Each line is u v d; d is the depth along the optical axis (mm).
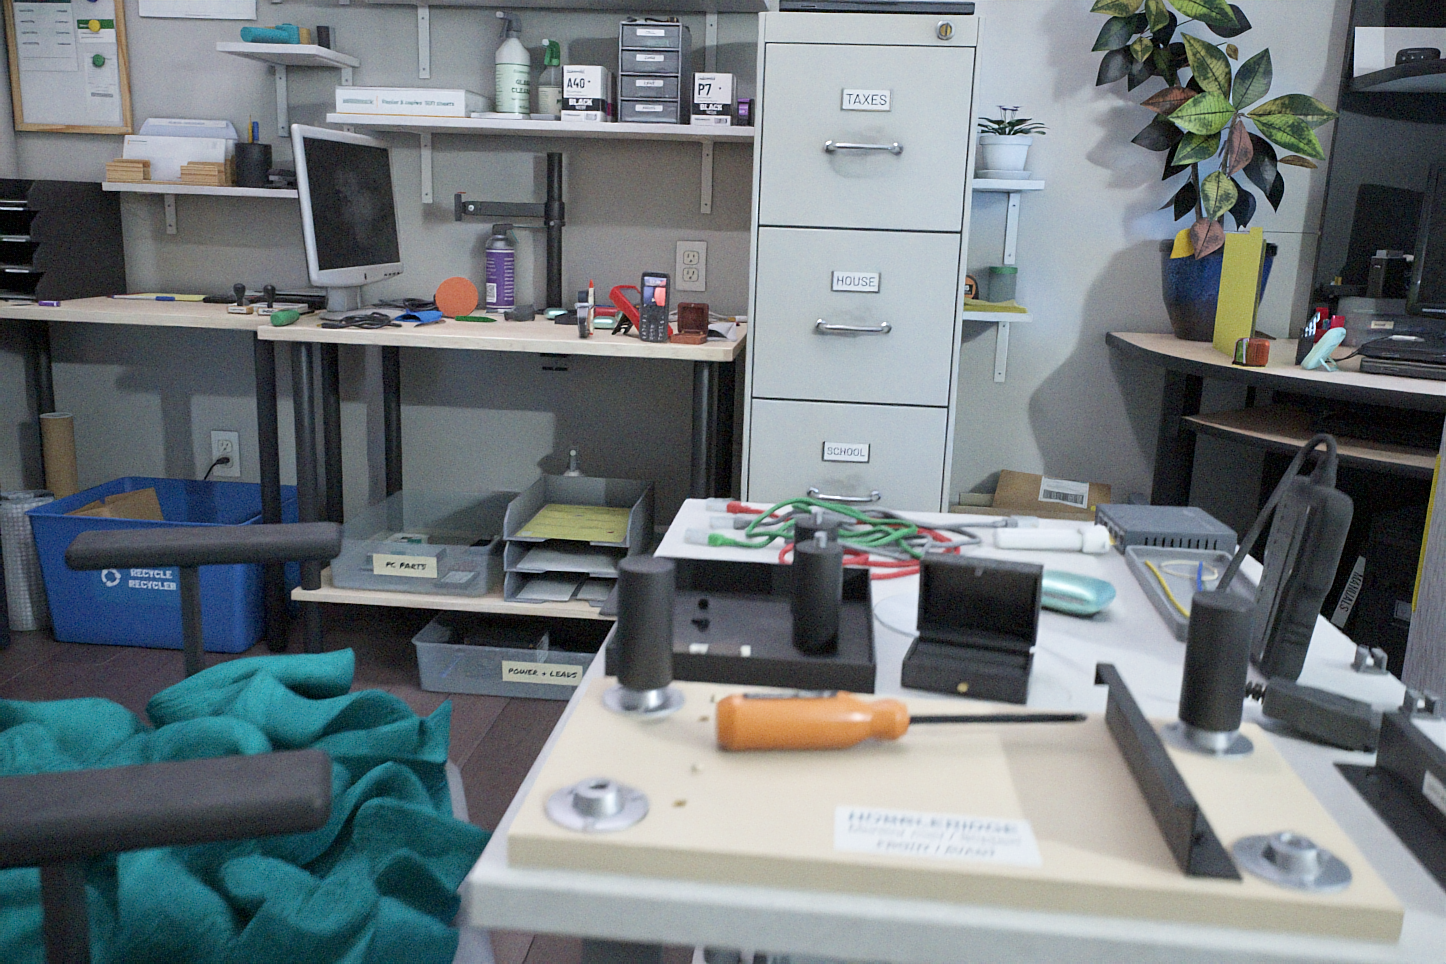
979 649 801
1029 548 1105
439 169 2888
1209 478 2863
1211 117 2454
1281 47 2655
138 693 2479
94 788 672
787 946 531
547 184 2801
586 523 2589
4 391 2979
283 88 2879
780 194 2150
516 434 3005
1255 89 2474
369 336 2350
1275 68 2665
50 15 2894
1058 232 2780
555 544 2652
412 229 2924
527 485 3030
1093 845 554
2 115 2925
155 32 2886
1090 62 2698
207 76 2896
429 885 906
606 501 2763
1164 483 2592
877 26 2076
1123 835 564
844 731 630
